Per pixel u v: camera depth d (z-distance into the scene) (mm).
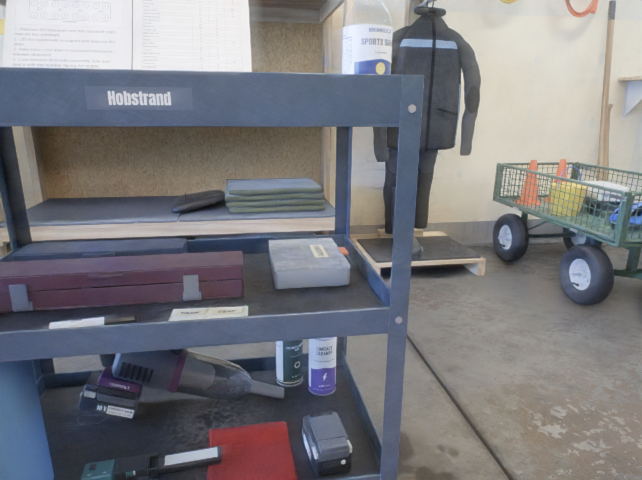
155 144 2388
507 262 2514
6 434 758
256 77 609
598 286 1857
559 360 1544
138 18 846
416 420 1243
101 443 955
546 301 2013
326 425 921
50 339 662
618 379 1439
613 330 1756
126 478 855
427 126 2260
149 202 2298
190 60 845
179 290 841
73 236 1915
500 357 1559
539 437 1183
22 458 784
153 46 840
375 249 2385
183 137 2401
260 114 623
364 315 736
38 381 1103
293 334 724
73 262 851
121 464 867
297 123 635
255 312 806
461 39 2185
